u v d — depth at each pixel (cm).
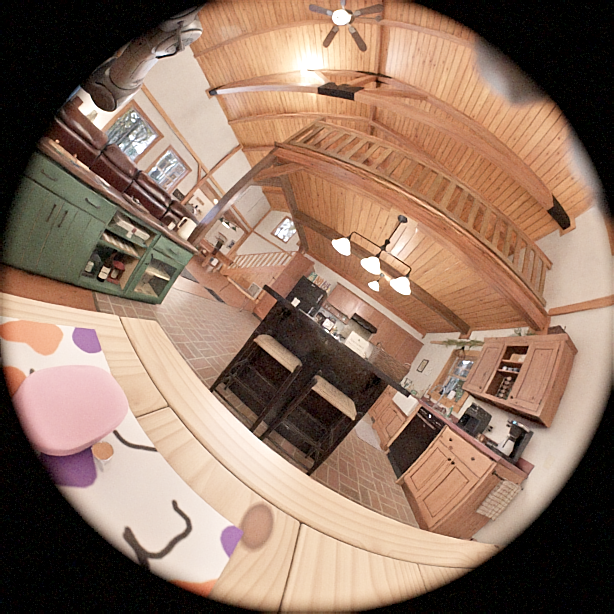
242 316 383.4
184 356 126.6
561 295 102.2
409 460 139.9
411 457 141.2
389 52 149.4
